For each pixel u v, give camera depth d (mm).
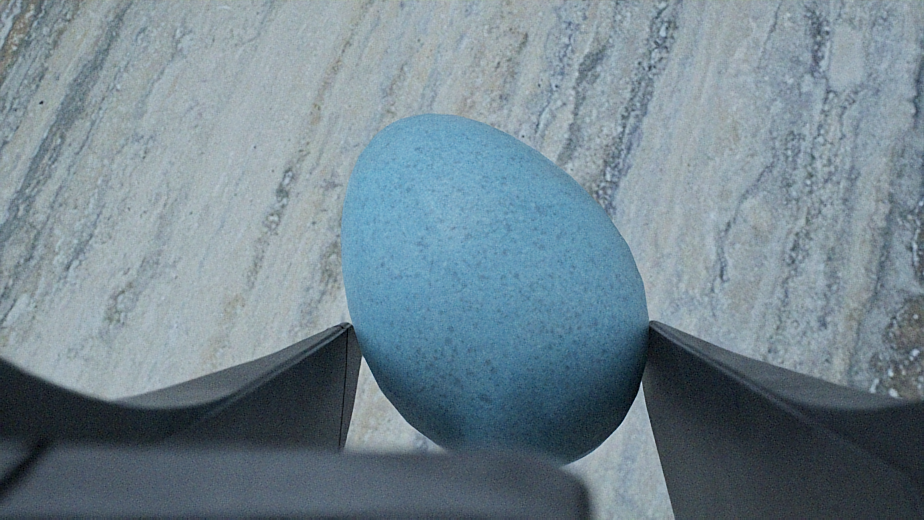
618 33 525
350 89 547
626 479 434
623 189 489
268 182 534
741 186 477
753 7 514
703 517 111
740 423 93
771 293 453
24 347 525
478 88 530
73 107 583
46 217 556
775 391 85
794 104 488
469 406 119
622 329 122
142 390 500
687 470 118
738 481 95
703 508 110
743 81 499
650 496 429
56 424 54
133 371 506
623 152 497
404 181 124
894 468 60
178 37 588
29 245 551
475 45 541
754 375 94
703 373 107
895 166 465
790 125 484
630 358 125
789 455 79
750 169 479
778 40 504
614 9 532
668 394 127
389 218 123
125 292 525
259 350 496
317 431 121
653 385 137
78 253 542
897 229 453
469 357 116
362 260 127
